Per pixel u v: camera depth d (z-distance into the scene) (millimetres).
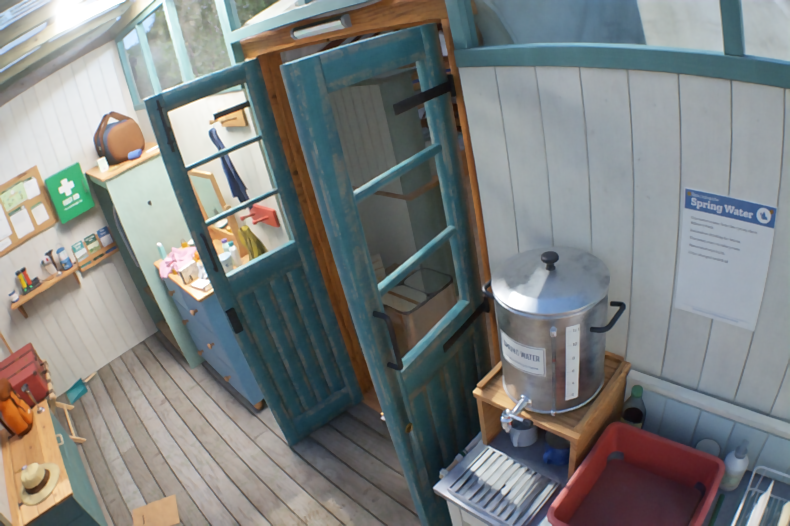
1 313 2825
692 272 938
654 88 817
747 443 886
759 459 921
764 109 664
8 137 2617
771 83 626
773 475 897
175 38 2218
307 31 1513
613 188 1001
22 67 2204
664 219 940
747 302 857
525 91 1043
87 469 2516
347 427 2565
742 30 636
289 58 2246
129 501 2269
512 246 1311
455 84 1249
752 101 676
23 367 2503
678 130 823
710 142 782
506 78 1060
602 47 848
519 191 1203
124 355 3623
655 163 896
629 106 879
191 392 3062
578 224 1119
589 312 951
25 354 2655
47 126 2824
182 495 2286
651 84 818
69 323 3267
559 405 1067
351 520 2034
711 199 832
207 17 5618
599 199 1042
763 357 871
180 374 3261
